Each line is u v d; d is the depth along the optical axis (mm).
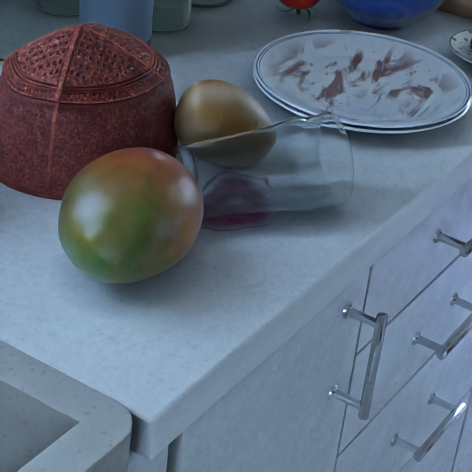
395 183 1260
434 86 1416
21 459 973
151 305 1051
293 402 1219
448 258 1471
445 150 1329
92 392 946
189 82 1403
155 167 1043
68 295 1052
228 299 1069
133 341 1009
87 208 1013
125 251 1000
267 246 1143
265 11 1591
